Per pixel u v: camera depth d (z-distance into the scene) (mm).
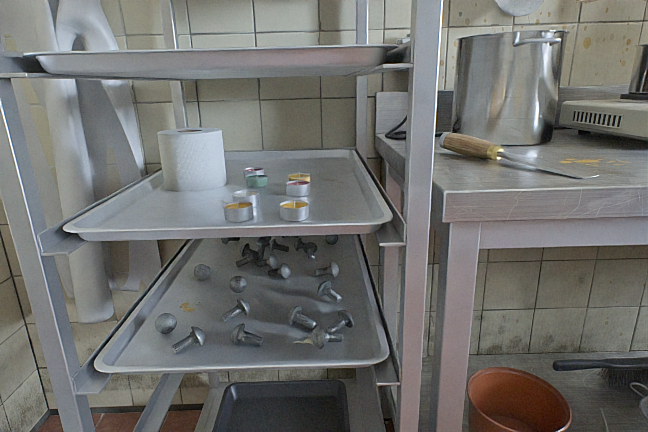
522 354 1268
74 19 862
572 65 1017
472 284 555
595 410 1012
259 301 726
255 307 706
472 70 795
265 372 1277
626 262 1178
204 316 683
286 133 1058
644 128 704
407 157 448
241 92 1026
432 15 394
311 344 602
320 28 984
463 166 619
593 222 535
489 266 1178
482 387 972
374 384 775
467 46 798
